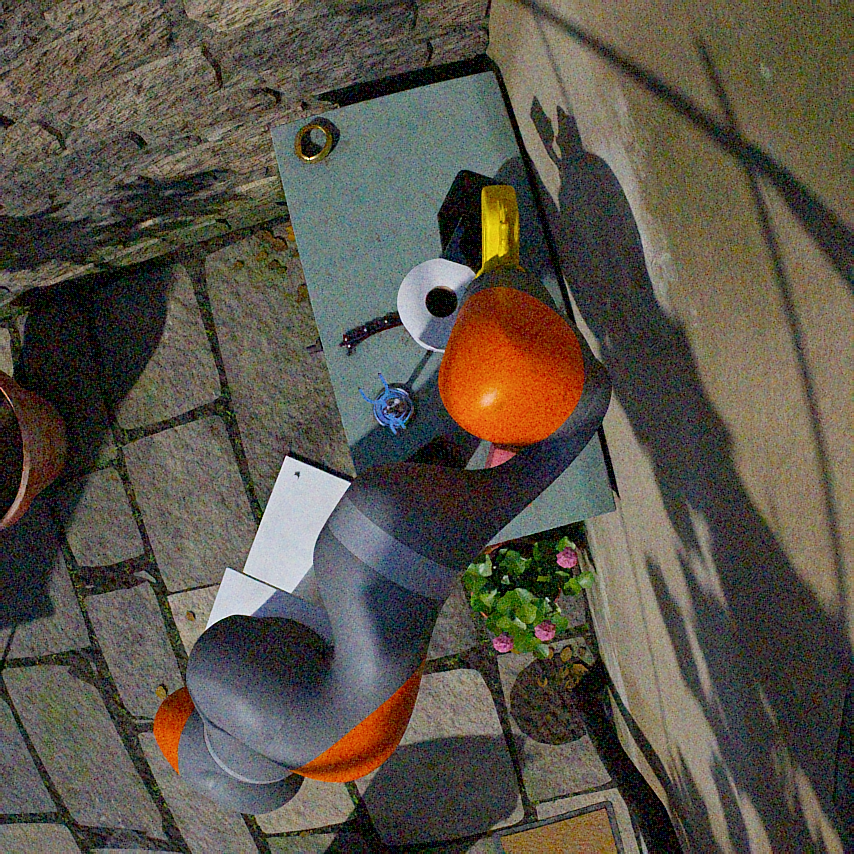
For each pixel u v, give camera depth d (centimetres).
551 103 101.5
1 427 190.2
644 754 176.3
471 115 130.1
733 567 76.9
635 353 97.6
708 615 91.2
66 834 233.5
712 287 63.6
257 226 223.4
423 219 131.0
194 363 225.1
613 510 133.0
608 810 230.6
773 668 68.9
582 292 120.5
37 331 225.1
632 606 148.5
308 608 140.7
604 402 70.3
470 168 130.6
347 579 67.1
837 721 53.3
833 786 54.9
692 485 86.2
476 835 231.6
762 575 68.0
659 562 114.0
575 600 227.5
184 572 228.0
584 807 230.6
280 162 130.7
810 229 43.3
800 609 59.3
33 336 225.1
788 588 61.5
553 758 229.9
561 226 121.8
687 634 105.0
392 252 131.3
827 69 33.7
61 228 164.1
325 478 225.0
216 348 225.0
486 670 228.8
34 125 107.5
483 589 195.3
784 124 41.3
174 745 95.1
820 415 48.7
